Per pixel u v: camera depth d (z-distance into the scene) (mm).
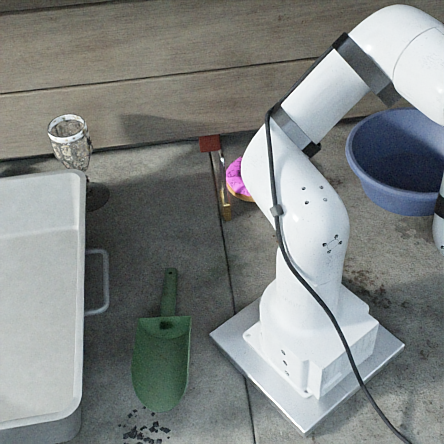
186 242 1042
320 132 751
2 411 851
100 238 1059
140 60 1013
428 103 636
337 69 709
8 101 1041
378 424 811
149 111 1087
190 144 1213
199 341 910
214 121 1118
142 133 1119
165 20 969
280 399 822
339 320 809
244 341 884
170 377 857
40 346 916
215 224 1066
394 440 796
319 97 720
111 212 1100
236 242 1035
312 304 755
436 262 983
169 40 994
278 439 805
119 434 822
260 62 1042
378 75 684
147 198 1118
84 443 817
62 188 1026
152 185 1141
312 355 778
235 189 1082
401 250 1004
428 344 886
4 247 1053
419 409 822
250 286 972
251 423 824
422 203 1003
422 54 638
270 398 825
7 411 850
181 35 990
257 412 831
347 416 821
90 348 913
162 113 1093
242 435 811
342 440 800
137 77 1035
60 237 1061
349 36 704
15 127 1080
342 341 762
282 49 1029
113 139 1121
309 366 785
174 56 1015
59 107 1060
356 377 805
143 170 1170
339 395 821
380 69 684
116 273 1006
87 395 863
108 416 840
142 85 1047
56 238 1060
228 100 1089
